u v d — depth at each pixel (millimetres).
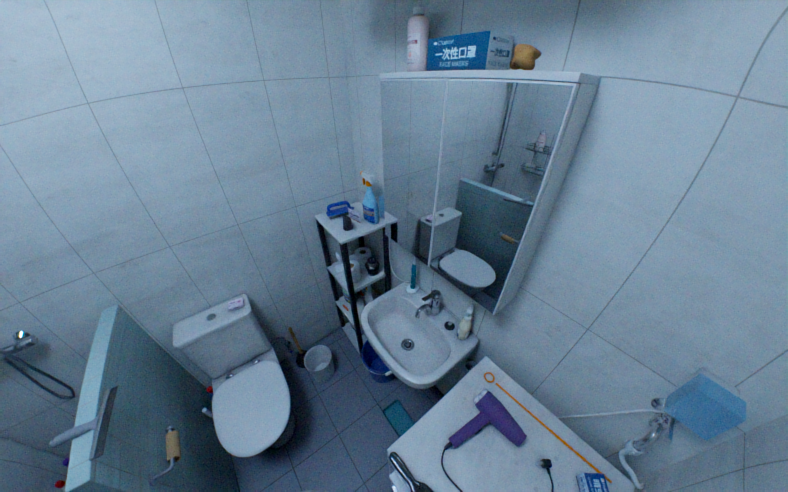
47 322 782
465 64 526
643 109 390
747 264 333
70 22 512
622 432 632
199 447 1034
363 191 1418
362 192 1433
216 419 1061
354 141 1287
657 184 414
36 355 787
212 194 1004
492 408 717
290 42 914
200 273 1121
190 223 1000
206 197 995
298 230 1355
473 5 553
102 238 816
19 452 807
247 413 1087
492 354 1010
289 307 1575
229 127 930
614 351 588
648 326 504
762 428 343
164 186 881
